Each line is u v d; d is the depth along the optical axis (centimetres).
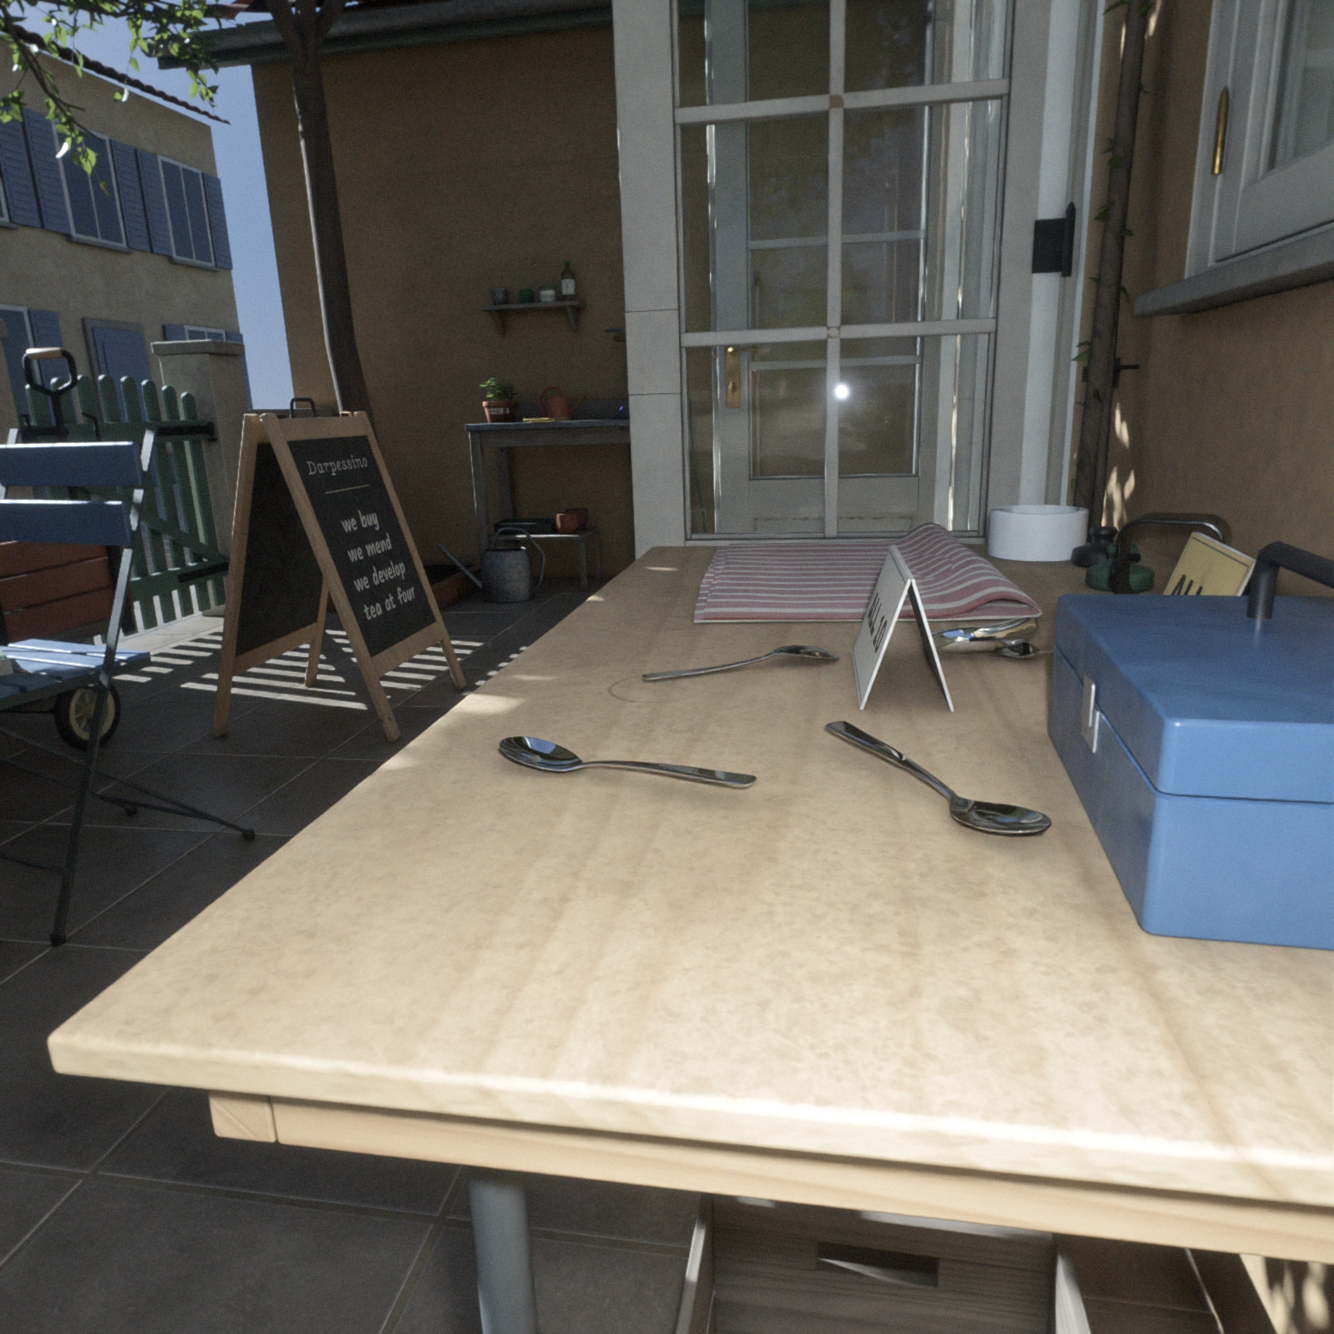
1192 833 29.5
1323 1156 21.8
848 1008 27.7
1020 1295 77.7
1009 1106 23.7
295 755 252.7
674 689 59.4
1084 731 39.9
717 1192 27.4
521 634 380.4
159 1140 118.6
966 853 36.8
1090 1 264.2
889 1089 24.4
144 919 171.7
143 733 275.1
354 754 251.8
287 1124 29.6
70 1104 125.5
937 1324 80.1
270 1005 28.8
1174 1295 93.6
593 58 438.2
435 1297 96.2
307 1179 111.7
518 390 485.2
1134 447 119.6
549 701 57.9
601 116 444.1
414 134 461.0
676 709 55.5
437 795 44.2
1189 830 29.5
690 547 118.4
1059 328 286.8
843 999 28.1
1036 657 63.7
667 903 33.9
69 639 258.3
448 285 477.3
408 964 30.7
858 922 32.2
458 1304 95.4
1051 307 153.6
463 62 448.5
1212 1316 91.6
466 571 450.4
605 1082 25.0
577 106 444.8
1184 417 102.6
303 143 399.6
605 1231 103.2
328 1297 96.6
